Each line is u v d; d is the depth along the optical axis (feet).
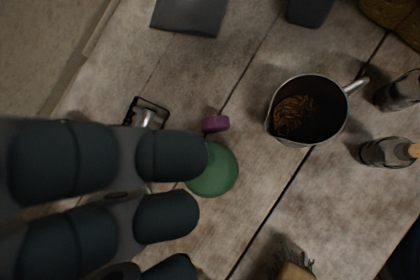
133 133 0.266
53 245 0.230
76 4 1.341
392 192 1.014
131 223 0.305
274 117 1.081
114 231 0.281
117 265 0.338
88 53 1.558
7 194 0.178
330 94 0.901
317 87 0.929
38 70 1.353
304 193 1.107
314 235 1.079
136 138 0.270
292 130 1.037
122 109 1.430
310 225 1.088
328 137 0.840
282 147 1.154
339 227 1.055
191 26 1.285
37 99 1.437
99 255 0.265
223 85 1.267
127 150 0.263
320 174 1.096
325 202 1.079
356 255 1.029
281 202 1.132
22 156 0.179
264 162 1.171
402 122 1.028
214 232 1.207
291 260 0.941
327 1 0.942
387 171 1.026
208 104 1.281
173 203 0.325
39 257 0.218
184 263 0.332
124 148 0.261
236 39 1.271
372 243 1.017
